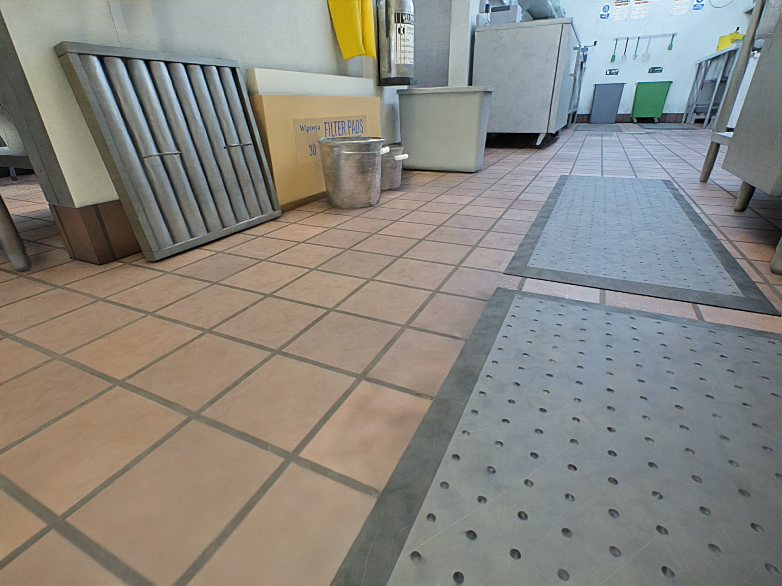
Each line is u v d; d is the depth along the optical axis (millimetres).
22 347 663
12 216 1510
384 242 1133
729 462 413
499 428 462
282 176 1440
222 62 1179
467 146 2155
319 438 468
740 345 607
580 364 571
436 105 2128
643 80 6553
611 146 3382
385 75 2008
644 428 458
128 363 615
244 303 796
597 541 341
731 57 4783
